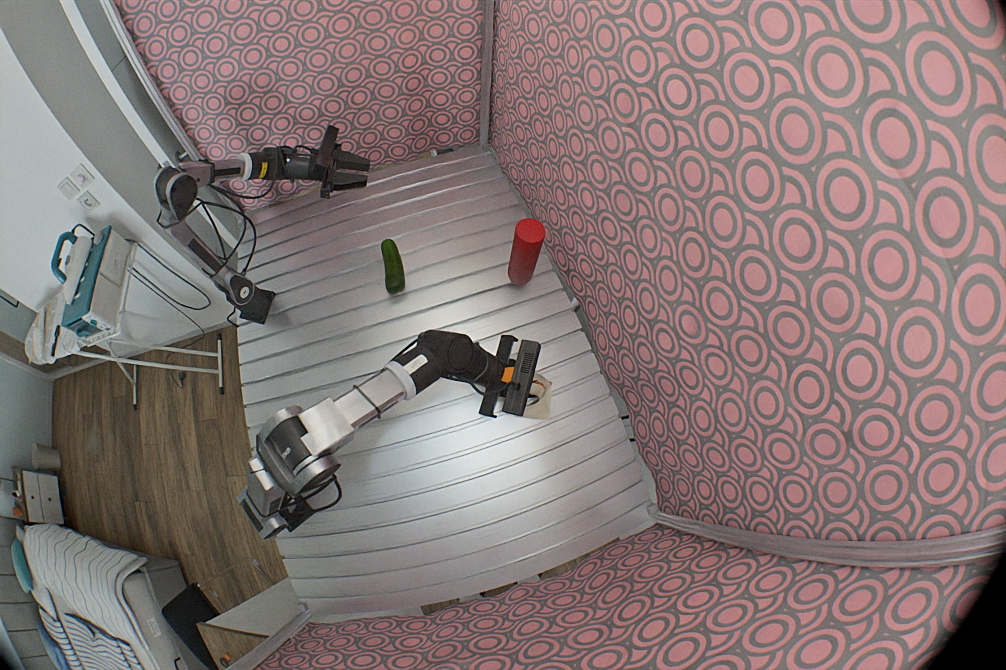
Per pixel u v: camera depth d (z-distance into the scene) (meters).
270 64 0.547
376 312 0.739
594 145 0.484
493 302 0.750
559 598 0.376
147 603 0.468
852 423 0.137
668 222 0.389
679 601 0.220
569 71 0.466
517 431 0.621
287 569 0.453
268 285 0.770
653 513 0.505
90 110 0.460
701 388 0.390
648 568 0.342
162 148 0.690
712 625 0.144
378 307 0.745
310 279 0.777
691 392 0.414
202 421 1.323
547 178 0.694
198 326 1.440
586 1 0.342
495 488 0.568
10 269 0.434
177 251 1.004
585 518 0.529
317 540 0.498
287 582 0.794
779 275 0.226
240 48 0.474
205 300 1.334
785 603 0.102
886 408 0.099
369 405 0.383
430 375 0.438
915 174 0.063
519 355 0.537
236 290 0.599
